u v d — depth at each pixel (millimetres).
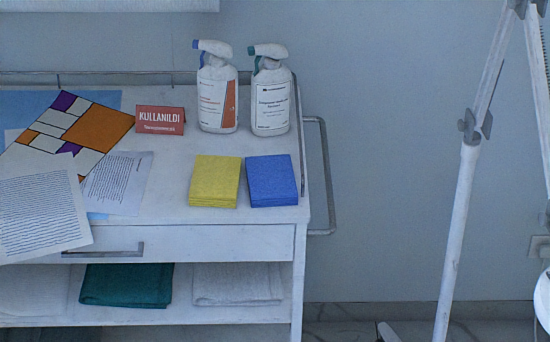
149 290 2686
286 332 3128
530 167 3033
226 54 2512
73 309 2666
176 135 2637
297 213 2446
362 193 3069
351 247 3198
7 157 2560
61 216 2416
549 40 2773
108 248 2479
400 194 3077
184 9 2525
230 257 2510
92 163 2549
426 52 2781
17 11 2524
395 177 3037
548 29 2752
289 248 2500
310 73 2808
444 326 2864
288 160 2532
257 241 2482
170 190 2493
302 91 2843
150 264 2752
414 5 2694
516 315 3398
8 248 2417
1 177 2508
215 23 2705
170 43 2736
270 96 2563
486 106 2397
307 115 2892
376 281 3290
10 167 2533
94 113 2689
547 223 2106
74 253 2437
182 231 2455
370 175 3029
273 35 2733
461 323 3395
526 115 2919
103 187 2489
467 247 3215
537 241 3200
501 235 3190
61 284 2723
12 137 2615
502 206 3119
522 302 3362
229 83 2550
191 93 2760
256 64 2523
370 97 2863
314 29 2726
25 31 2699
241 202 2469
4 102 2714
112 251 2444
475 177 3048
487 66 2338
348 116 2899
